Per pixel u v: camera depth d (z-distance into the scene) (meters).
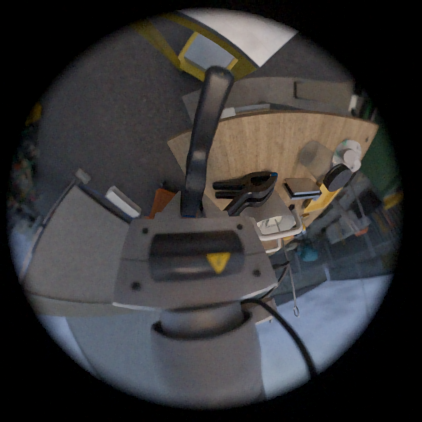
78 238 1.095
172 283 0.055
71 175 0.990
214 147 0.199
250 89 0.509
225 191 0.307
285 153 0.191
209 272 0.056
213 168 0.243
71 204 1.047
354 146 0.095
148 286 0.050
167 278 0.052
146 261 0.061
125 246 0.065
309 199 0.305
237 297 0.052
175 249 0.056
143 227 0.080
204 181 0.104
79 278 0.898
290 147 0.177
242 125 0.157
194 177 0.101
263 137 0.171
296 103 0.501
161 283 0.054
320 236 3.597
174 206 0.120
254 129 0.160
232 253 0.060
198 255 0.056
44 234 0.540
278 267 0.083
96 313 0.851
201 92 0.051
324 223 2.679
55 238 0.702
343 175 0.097
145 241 0.072
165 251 0.054
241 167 0.237
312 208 0.335
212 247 0.060
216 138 0.182
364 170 0.421
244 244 0.081
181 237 0.064
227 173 0.254
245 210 0.299
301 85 0.329
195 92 0.561
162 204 1.176
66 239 0.880
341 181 0.109
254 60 0.067
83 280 0.951
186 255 0.055
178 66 0.305
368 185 0.927
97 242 1.448
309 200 0.306
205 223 0.092
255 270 0.064
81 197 1.246
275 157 0.204
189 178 0.100
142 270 0.057
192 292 0.053
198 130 0.076
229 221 0.096
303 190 0.215
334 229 2.537
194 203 0.123
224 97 0.052
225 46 0.062
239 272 0.062
